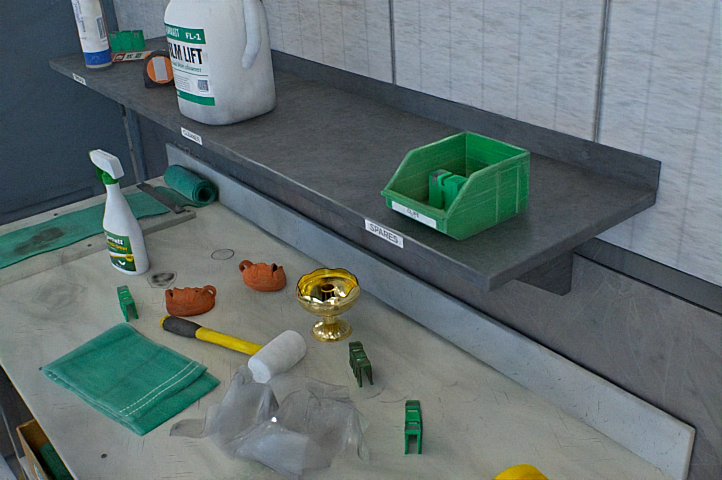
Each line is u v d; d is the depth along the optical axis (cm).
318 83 147.7
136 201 198.8
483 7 109.4
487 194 87.7
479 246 86.1
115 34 180.1
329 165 110.1
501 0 106.4
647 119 94.5
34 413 129.2
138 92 149.5
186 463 116.3
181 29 122.9
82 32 163.0
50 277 170.5
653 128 94.3
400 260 147.1
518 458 113.2
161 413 125.7
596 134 101.5
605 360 113.5
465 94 118.2
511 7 105.4
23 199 225.3
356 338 142.8
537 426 119.0
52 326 152.6
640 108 94.8
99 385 132.3
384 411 124.2
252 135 123.5
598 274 109.0
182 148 213.3
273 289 158.9
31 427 205.7
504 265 82.0
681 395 104.5
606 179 100.2
